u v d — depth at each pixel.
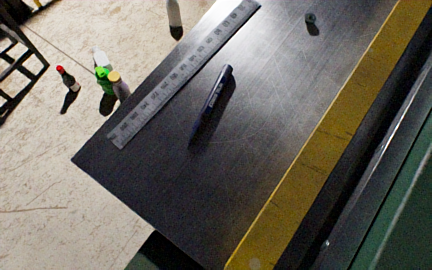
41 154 1.414
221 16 0.489
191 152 0.406
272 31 0.478
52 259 1.249
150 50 1.622
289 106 0.430
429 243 0.244
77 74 1.570
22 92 1.534
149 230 1.287
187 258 0.377
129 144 0.411
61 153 1.415
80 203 1.331
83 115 1.485
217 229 0.370
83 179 1.369
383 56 0.363
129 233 1.283
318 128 0.330
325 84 0.442
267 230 0.292
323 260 0.273
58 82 1.554
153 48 1.626
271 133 0.415
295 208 0.299
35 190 1.353
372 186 0.296
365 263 0.249
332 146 0.322
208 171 0.396
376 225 0.276
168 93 0.436
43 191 1.351
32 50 1.455
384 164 0.304
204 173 0.395
